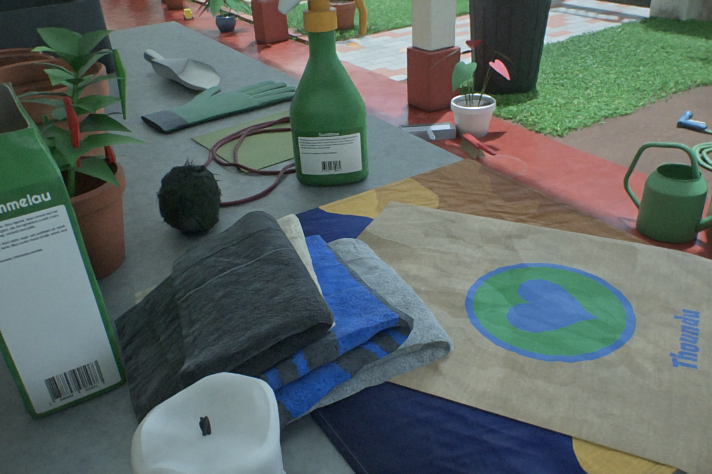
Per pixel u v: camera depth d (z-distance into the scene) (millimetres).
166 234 619
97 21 1108
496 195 646
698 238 2042
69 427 405
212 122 894
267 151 784
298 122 656
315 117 649
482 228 587
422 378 420
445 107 3255
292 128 667
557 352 435
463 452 368
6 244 356
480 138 2883
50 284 378
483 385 412
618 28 4441
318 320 387
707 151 2583
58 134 521
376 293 455
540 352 436
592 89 3307
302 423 396
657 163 2544
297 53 4434
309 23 614
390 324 407
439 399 405
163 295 474
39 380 400
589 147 2722
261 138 824
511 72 3260
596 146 2727
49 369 400
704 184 1965
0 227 351
